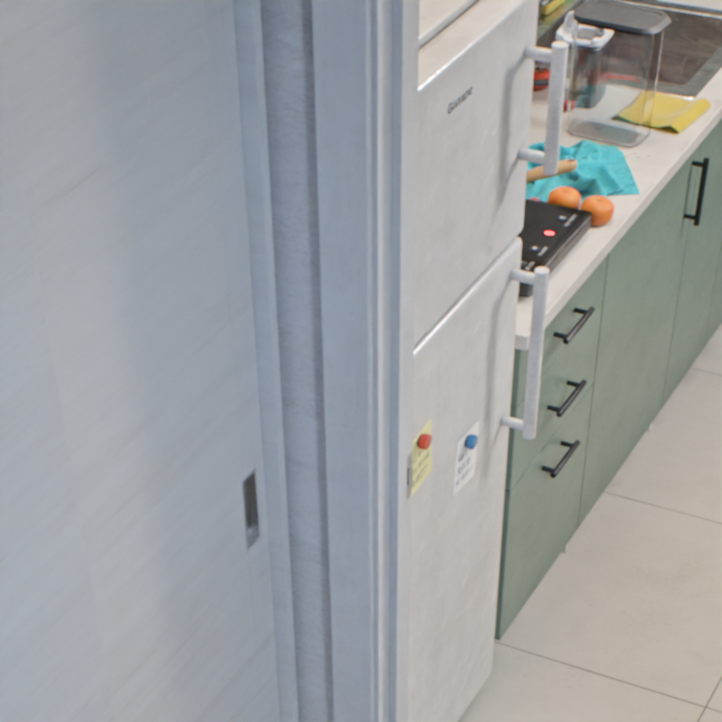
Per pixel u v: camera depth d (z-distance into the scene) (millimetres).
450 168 2255
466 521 2843
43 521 1733
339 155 1851
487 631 3192
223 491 2134
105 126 1630
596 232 3060
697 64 3876
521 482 3115
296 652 2502
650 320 3570
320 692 2540
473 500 2838
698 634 3455
